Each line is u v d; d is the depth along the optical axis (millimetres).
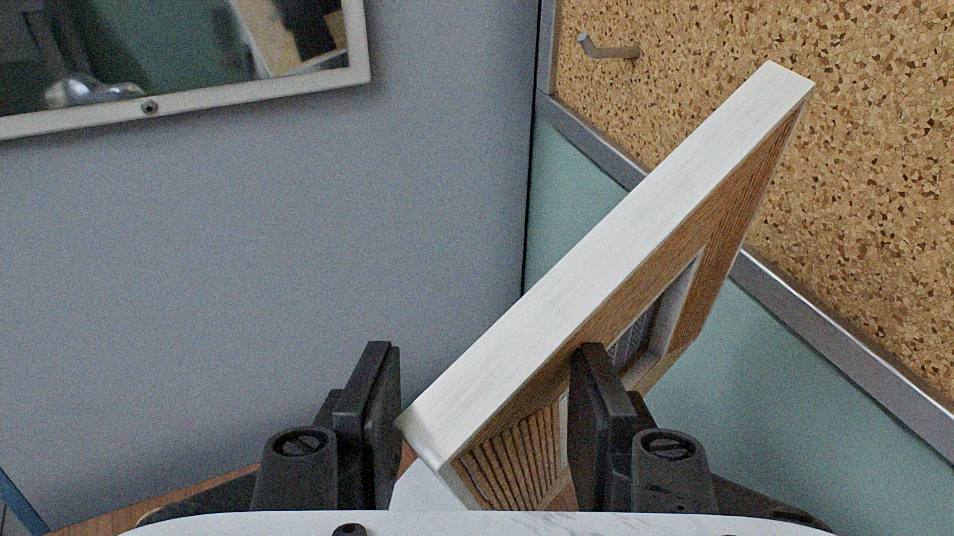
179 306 467
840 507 309
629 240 146
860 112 233
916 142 216
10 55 327
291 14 371
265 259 474
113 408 496
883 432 275
